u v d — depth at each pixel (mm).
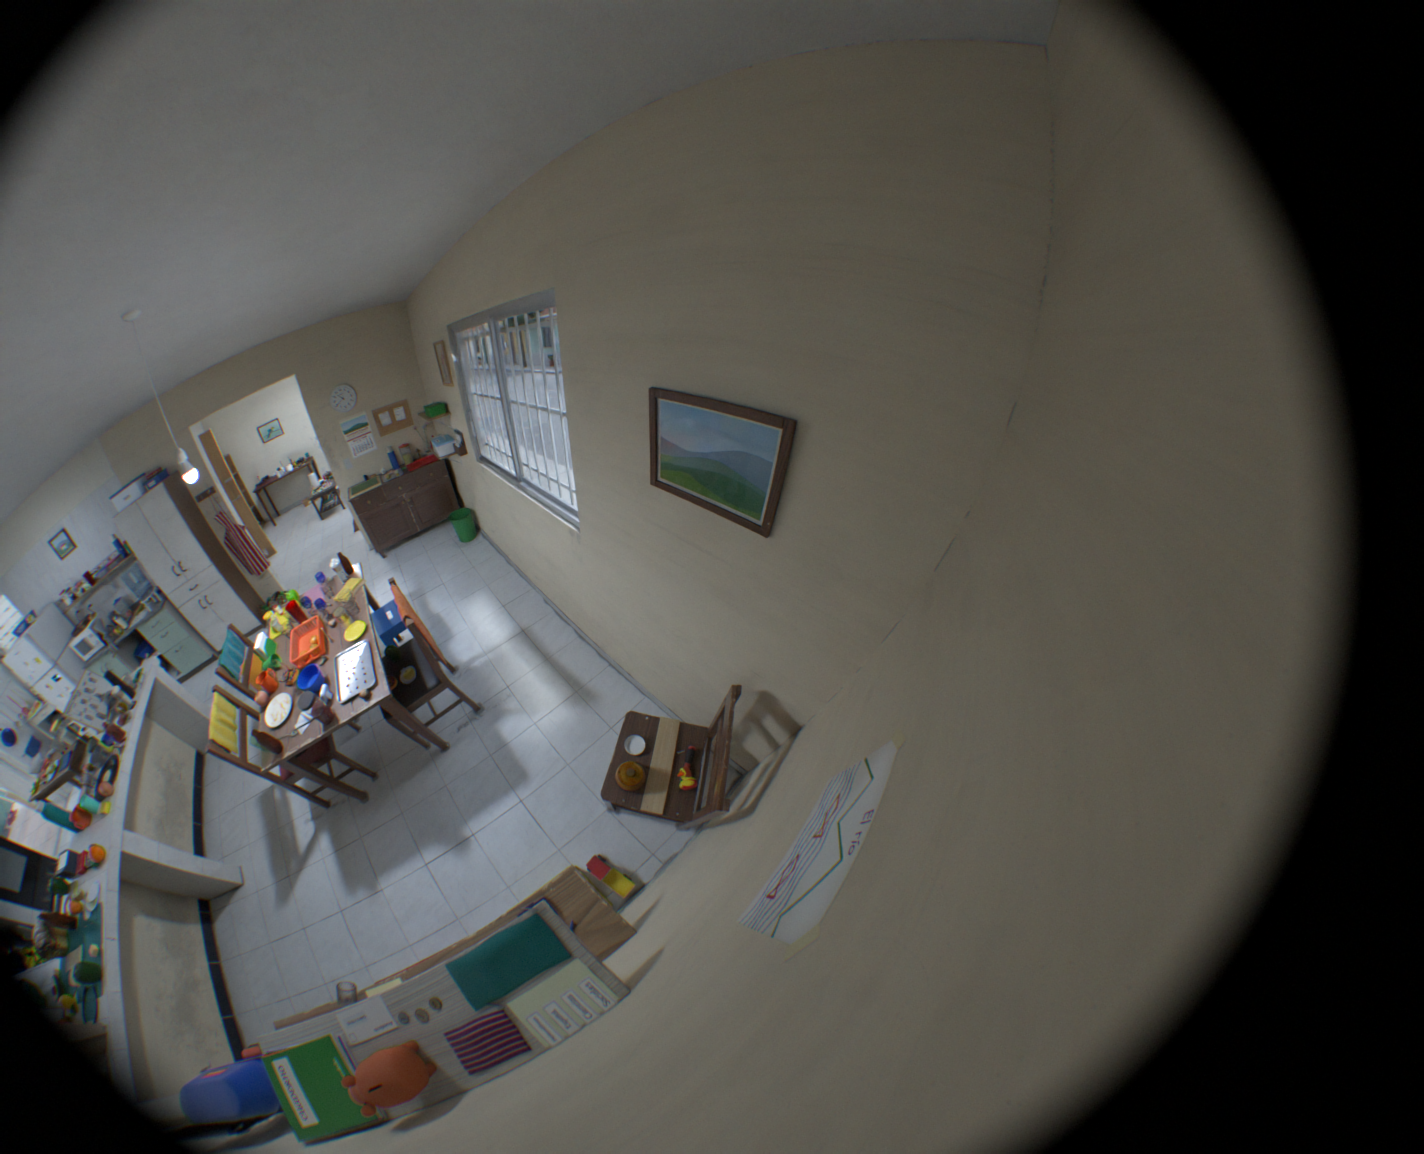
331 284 1113
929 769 174
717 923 270
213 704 690
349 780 1241
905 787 190
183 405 1113
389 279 1475
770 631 875
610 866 1061
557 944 269
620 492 1135
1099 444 75
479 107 292
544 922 300
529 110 339
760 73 187
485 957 230
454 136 372
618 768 1055
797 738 865
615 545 1323
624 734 1243
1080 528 95
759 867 344
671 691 1561
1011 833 52
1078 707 54
